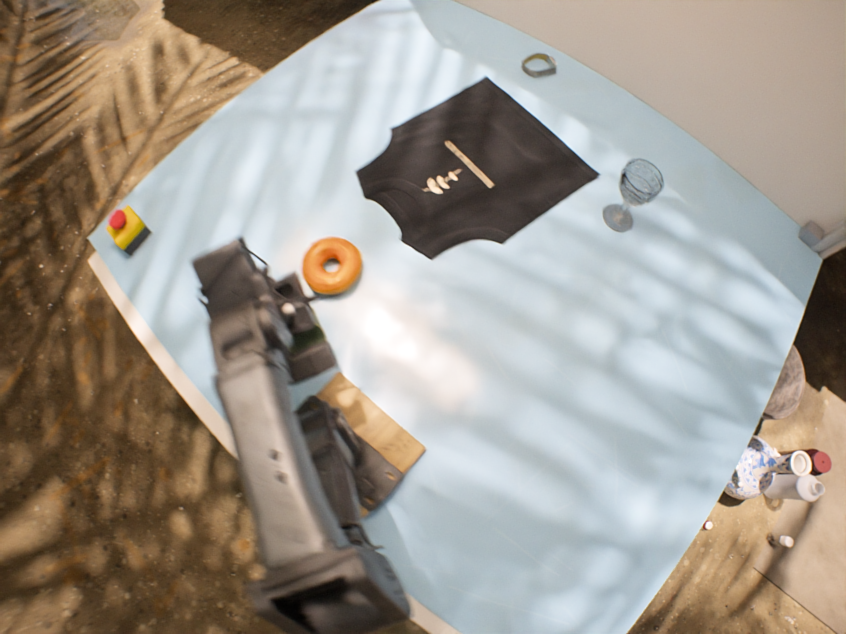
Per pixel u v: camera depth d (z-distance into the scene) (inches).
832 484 50.04
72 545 48.42
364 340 29.27
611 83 37.05
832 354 56.40
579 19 33.70
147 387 56.12
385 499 26.07
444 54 38.01
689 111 33.32
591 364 28.60
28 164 70.99
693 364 28.45
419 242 31.26
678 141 34.88
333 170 33.61
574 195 32.74
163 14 85.74
